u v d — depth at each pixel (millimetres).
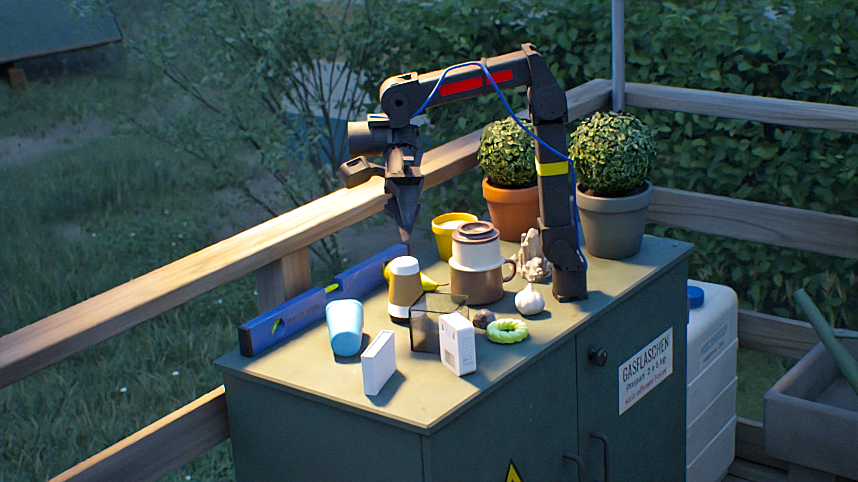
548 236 2325
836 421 2628
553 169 2286
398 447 2043
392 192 2228
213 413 2282
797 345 3077
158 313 2095
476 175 5548
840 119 2806
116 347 5259
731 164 5110
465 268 2357
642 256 2560
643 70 4826
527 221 2653
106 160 7263
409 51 5465
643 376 2548
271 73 4999
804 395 2836
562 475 2355
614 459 2509
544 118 2239
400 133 2252
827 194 4541
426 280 2446
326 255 6199
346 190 2528
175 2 5492
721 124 4675
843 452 2641
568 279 2359
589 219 2534
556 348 2261
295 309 2306
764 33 4632
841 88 4394
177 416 2219
